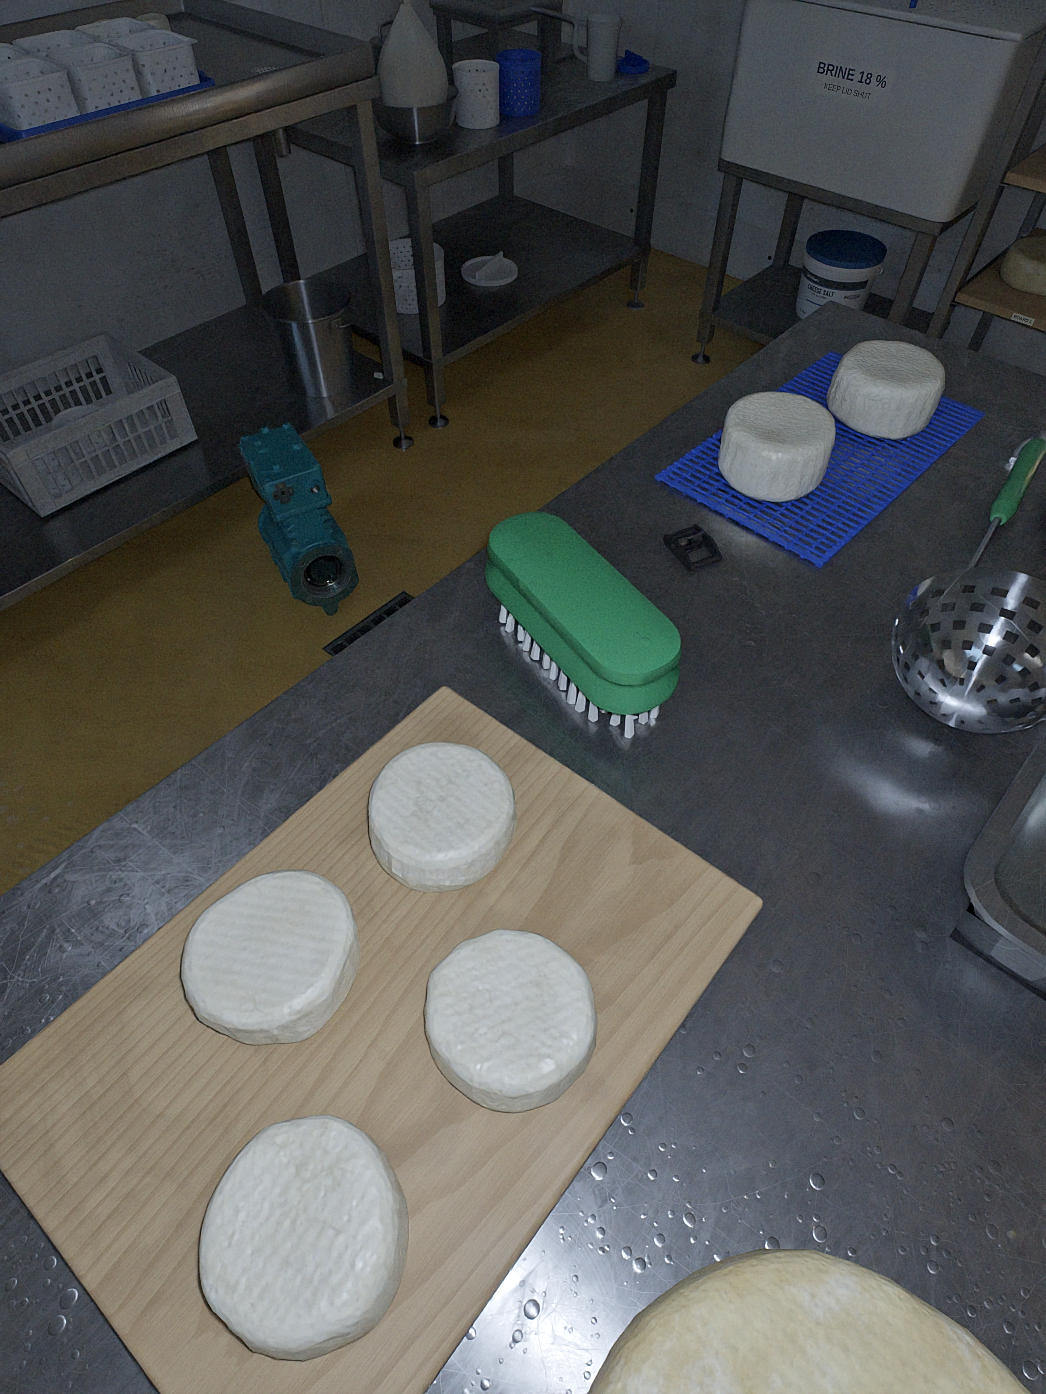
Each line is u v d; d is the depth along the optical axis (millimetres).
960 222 2411
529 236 2691
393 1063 421
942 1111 435
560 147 3091
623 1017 436
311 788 559
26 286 2006
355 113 1675
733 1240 399
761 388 873
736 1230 402
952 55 1701
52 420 1912
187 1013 436
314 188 2435
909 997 473
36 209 1937
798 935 496
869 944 492
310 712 600
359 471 2229
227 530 2075
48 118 1341
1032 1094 441
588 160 3098
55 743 1662
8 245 1933
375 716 598
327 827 506
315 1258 337
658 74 2270
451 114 1898
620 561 703
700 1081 444
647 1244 398
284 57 1678
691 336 2687
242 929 424
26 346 2076
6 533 1760
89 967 482
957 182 1835
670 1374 312
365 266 2552
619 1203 409
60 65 1337
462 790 477
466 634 649
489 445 2306
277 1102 409
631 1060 422
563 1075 385
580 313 2781
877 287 2656
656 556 707
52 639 1840
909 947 491
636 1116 433
